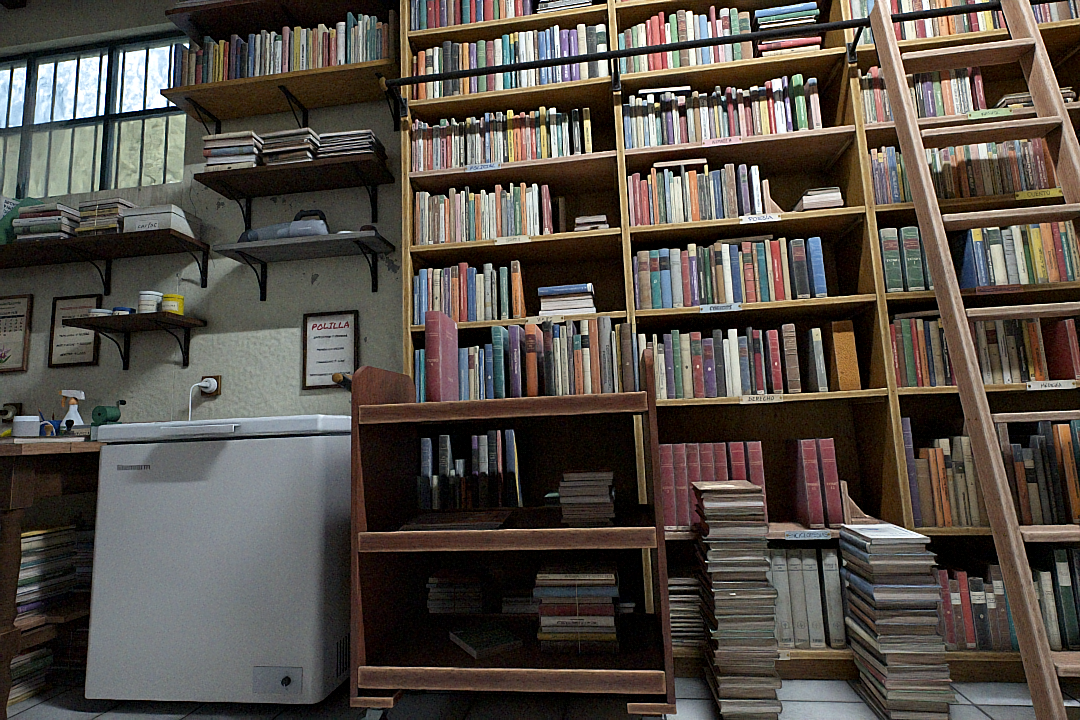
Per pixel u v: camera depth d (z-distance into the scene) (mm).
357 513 1493
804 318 2131
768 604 1546
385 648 1607
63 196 2729
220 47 2474
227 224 2584
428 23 2243
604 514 1517
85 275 2655
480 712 1648
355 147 2310
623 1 2154
